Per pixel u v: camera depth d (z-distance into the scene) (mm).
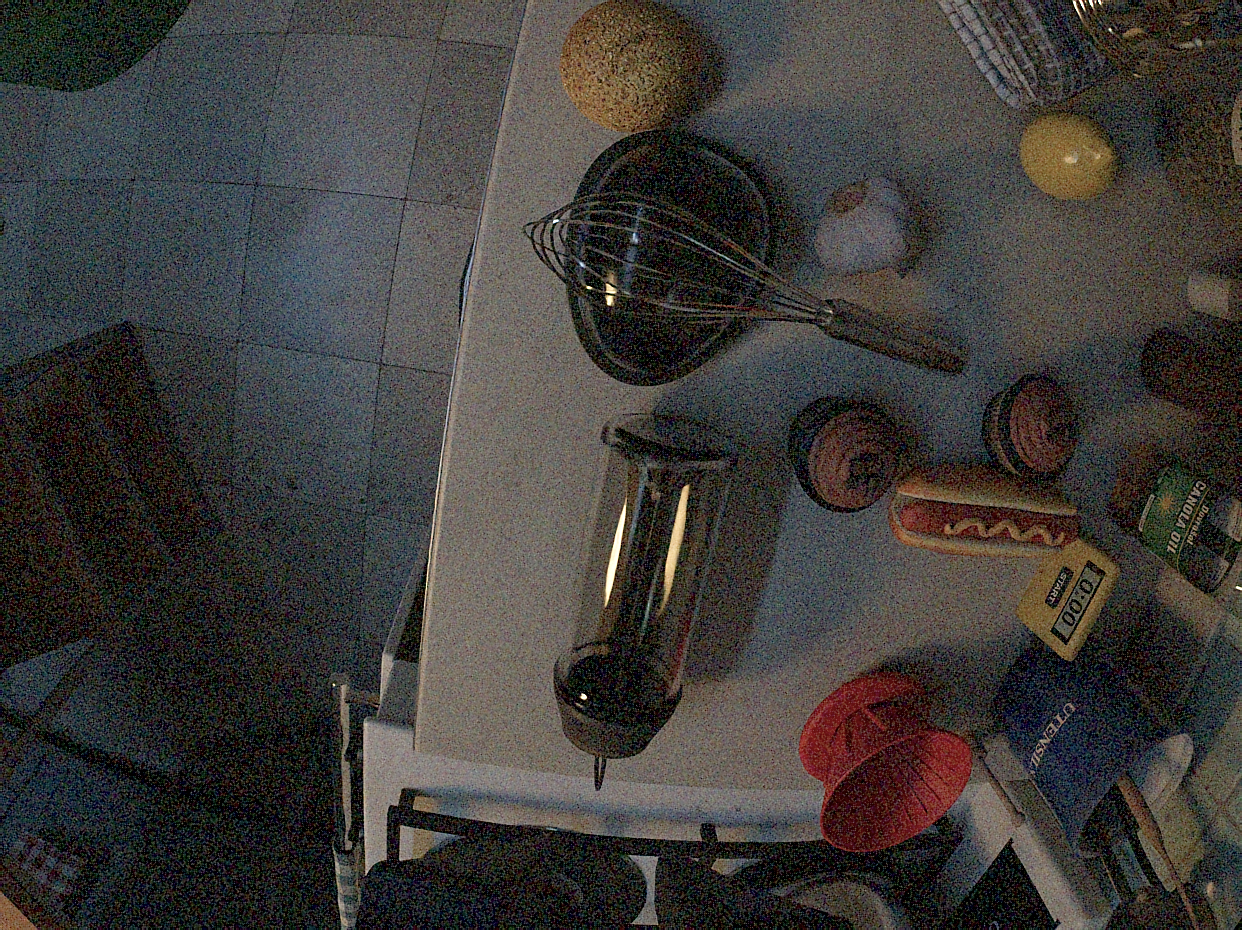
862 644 469
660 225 316
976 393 411
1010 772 536
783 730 492
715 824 561
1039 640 443
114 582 1153
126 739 1605
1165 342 381
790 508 432
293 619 1477
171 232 1187
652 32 306
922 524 386
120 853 1276
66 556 894
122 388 1220
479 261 376
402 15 1083
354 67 1112
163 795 1508
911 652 475
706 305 330
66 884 1058
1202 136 312
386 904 122
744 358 400
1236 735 344
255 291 1241
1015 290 389
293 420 1329
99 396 1222
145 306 1232
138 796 1467
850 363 403
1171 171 346
